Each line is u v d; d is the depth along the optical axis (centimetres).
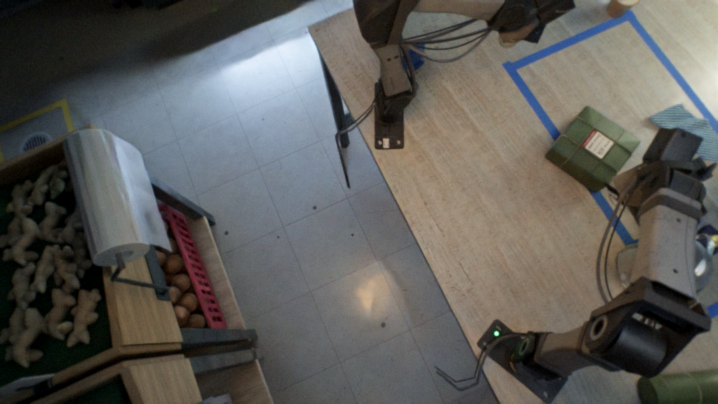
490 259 95.5
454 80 108.4
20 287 91.3
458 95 107.1
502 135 103.4
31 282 94.5
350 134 188.2
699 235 79.6
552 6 76.4
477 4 70.4
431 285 168.0
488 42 110.8
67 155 80.1
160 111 198.1
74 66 208.6
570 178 99.3
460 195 100.0
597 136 95.4
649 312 51.0
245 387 149.9
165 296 103.5
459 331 162.6
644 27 108.9
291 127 191.1
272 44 203.9
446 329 163.1
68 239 95.6
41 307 91.3
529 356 78.1
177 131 194.5
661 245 53.8
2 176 106.5
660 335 51.9
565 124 103.1
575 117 97.8
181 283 149.9
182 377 94.9
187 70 203.2
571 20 110.9
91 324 87.6
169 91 200.7
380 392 158.6
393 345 162.8
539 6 76.1
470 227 97.8
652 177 63.9
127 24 213.4
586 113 97.2
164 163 190.6
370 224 176.4
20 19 219.4
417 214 99.5
